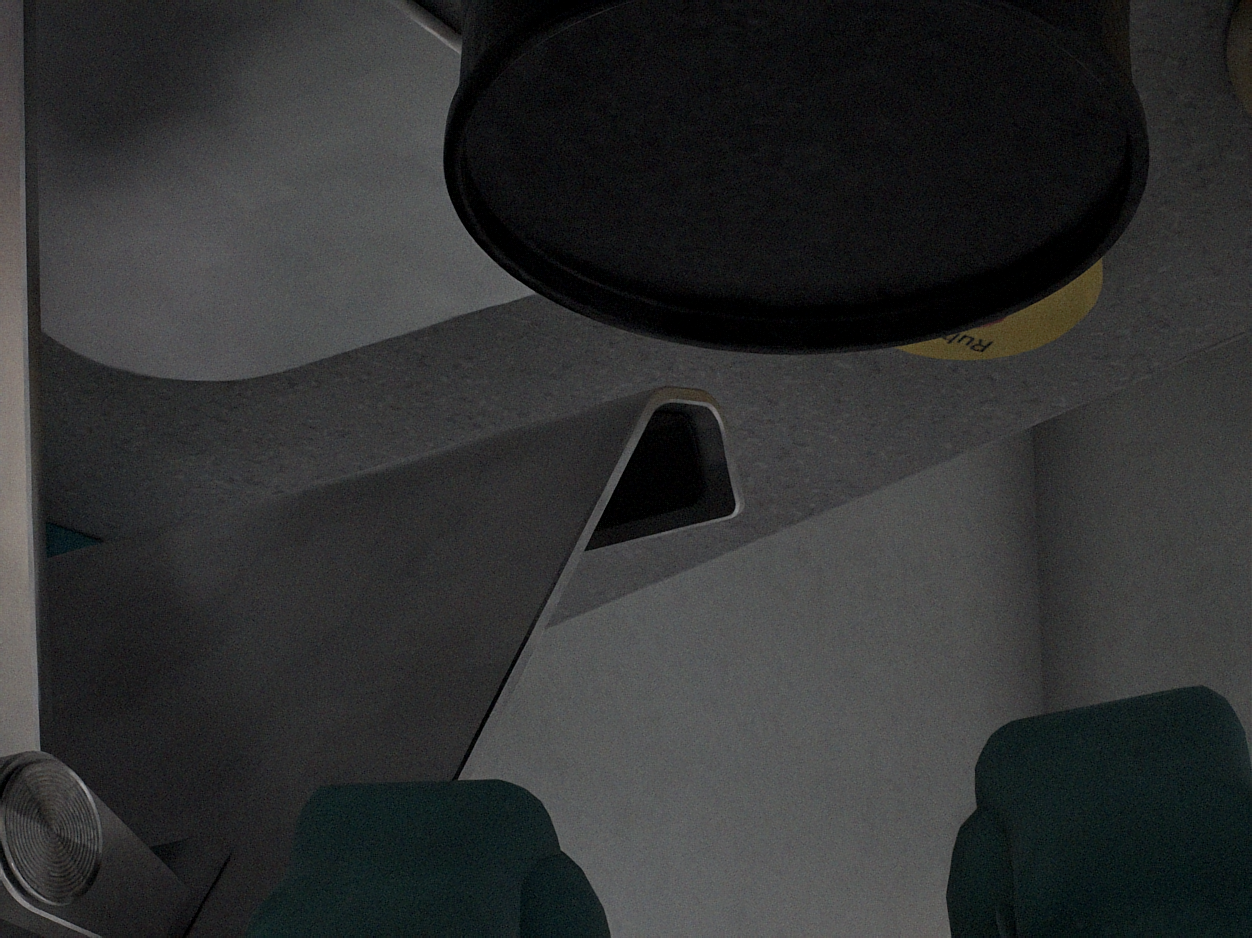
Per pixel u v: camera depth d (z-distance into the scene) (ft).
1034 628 3.741
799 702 3.358
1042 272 1.166
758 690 3.314
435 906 0.496
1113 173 1.111
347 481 1.538
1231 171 1.595
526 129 1.098
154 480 1.977
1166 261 1.683
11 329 1.229
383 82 1.516
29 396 1.222
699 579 3.304
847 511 3.541
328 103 1.534
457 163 1.095
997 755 0.511
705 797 3.192
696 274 1.189
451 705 1.276
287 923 0.502
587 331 1.778
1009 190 1.125
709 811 3.189
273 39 1.483
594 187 1.133
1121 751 0.499
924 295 1.198
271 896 0.506
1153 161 1.589
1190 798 0.482
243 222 1.644
